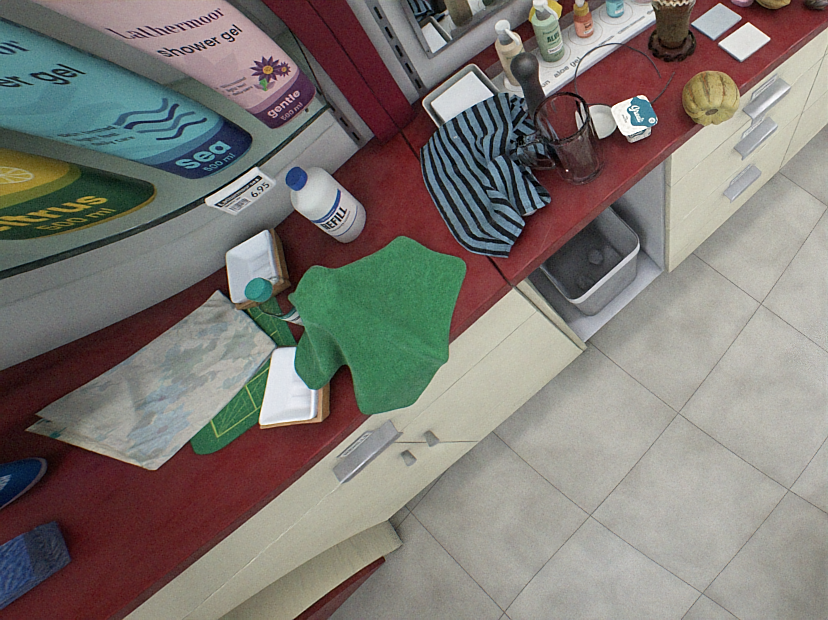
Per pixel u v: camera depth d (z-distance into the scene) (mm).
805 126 1585
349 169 807
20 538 561
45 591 551
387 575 1202
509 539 1273
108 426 609
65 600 547
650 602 1205
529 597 1195
